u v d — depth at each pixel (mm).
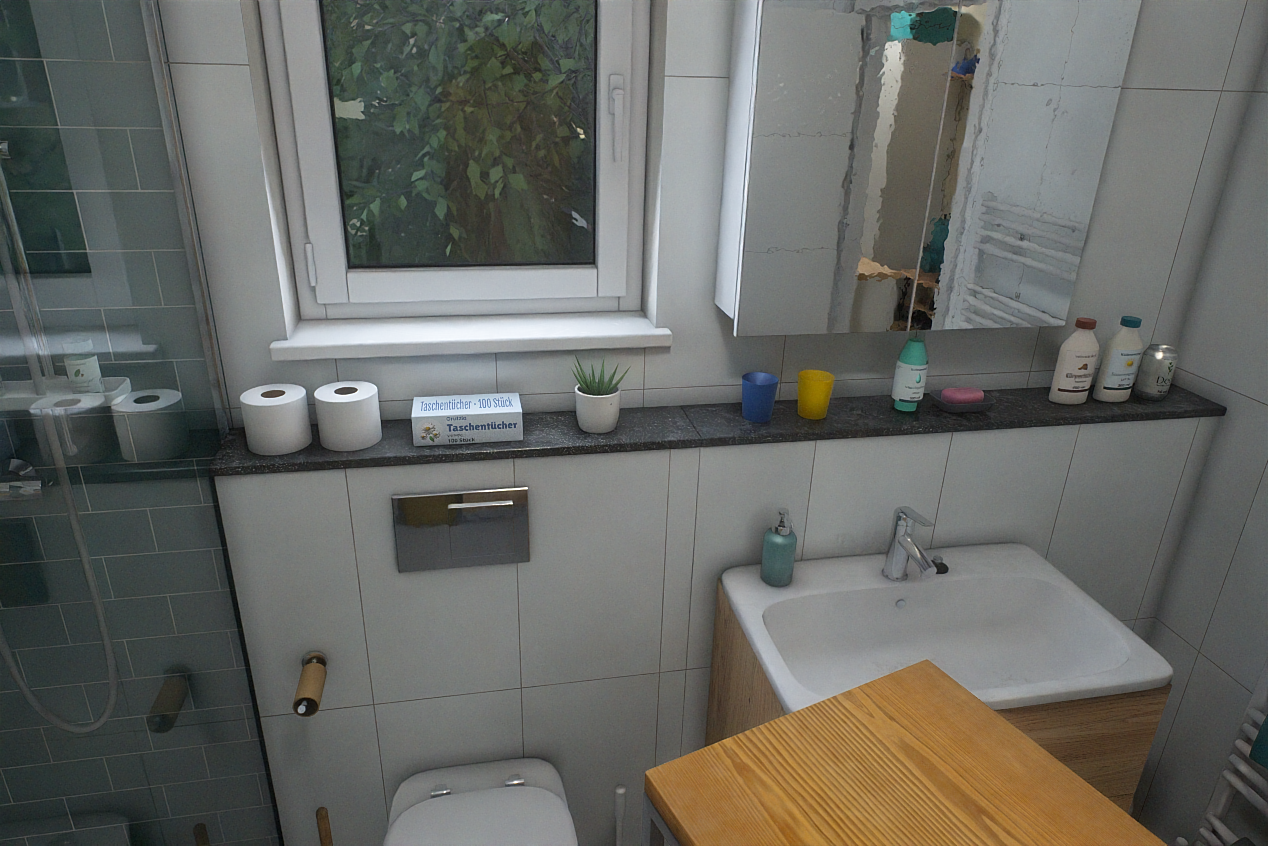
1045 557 1895
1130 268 1831
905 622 1715
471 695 1733
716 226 1612
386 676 1674
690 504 1655
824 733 1125
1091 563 1930
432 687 1706
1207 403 1838
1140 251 1819
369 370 1591
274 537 1510
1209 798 1914
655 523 1656
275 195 1499
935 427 1687
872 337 1773
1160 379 1820
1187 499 1910
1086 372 1780
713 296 1667
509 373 1647
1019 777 1063
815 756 1087
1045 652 1684
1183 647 1963
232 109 1376
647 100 1623
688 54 1480
